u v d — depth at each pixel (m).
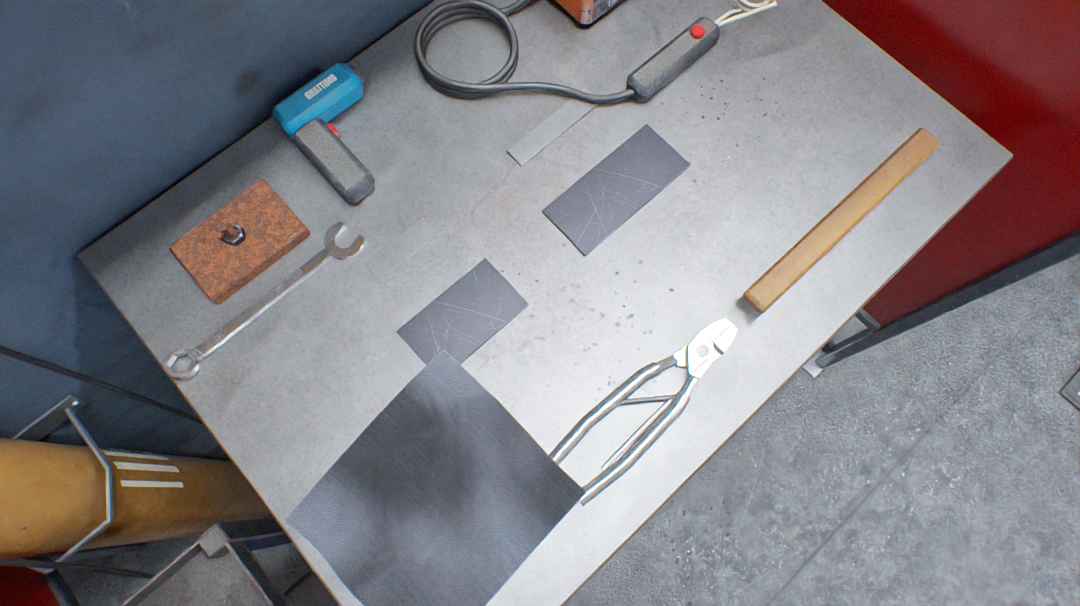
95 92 0.589
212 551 0.660
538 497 0.617
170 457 1.095
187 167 0.731
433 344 0.666
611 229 0.703
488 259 0.698
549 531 0.615
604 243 0.703
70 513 0.814
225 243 0.680
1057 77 0.685
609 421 0.649
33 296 0.715
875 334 1.249
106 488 0.866
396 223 0.709
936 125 0.746
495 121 0.746
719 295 0.687
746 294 0.651
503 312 0.676
